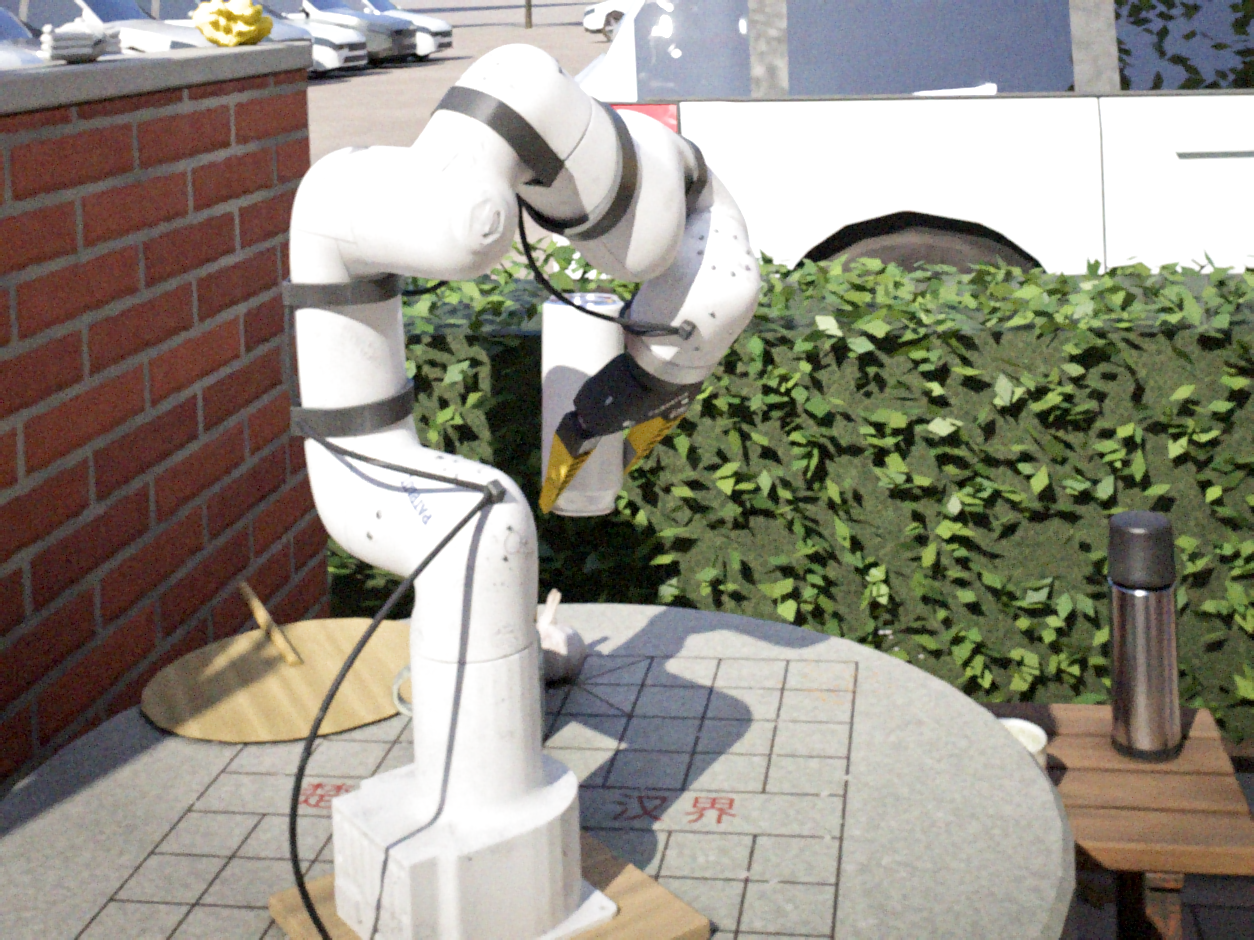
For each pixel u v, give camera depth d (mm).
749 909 1074
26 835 1203
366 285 1087
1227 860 1676
